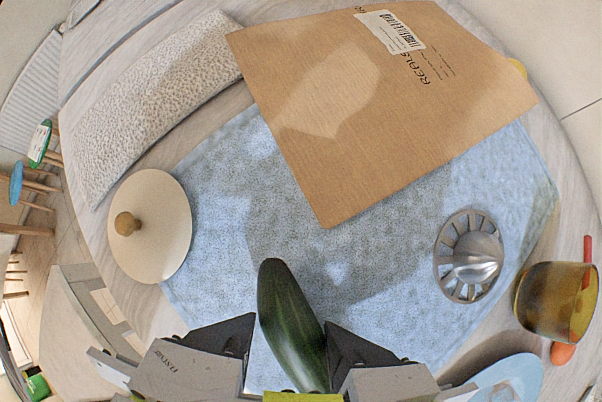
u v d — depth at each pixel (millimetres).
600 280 210
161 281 147
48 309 149
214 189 166
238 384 72
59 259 861
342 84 183
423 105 189
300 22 190
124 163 157
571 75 162
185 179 164
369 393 76
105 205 157
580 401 173
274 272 138
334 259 168
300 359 121
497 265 142
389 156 179
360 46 191
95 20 178
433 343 167
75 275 201
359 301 166
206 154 169
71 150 146
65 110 158
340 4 207
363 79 186
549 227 200
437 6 222
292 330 124
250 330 115
